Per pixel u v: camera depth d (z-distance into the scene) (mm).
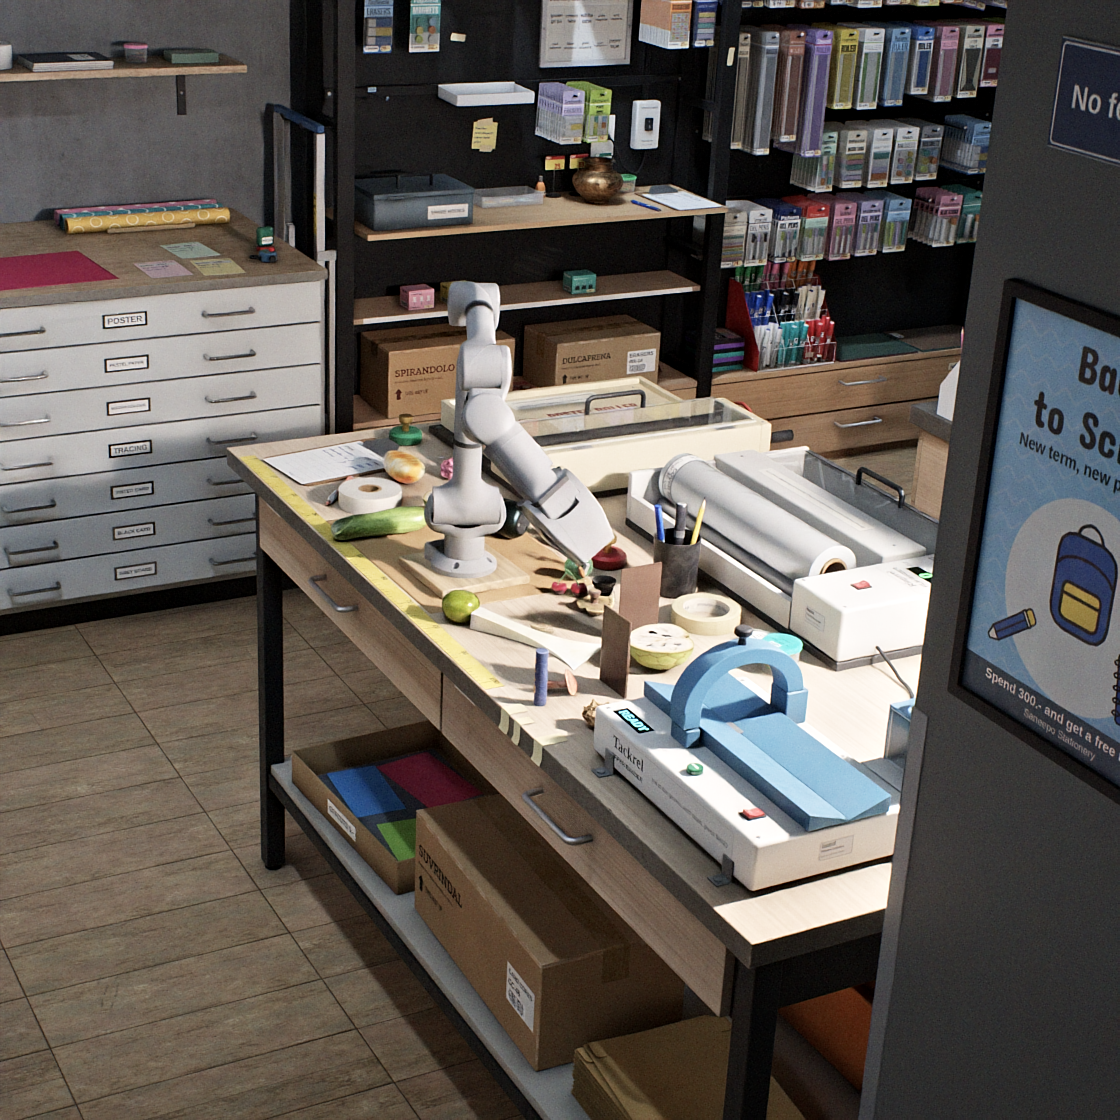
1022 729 1978
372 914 3499
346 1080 3405
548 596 3124
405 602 3077
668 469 3360
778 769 2459
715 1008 2406
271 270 4894
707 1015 3068
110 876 3971
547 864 3237
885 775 2473
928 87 6170
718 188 5844
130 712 4622
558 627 3018
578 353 5837
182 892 3926
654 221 6068
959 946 2146
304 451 3682
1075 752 1921
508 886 3171
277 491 3495
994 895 2078
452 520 3121
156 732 4537
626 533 3385
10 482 4756
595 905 3130
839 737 2724
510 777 2844
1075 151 1800
